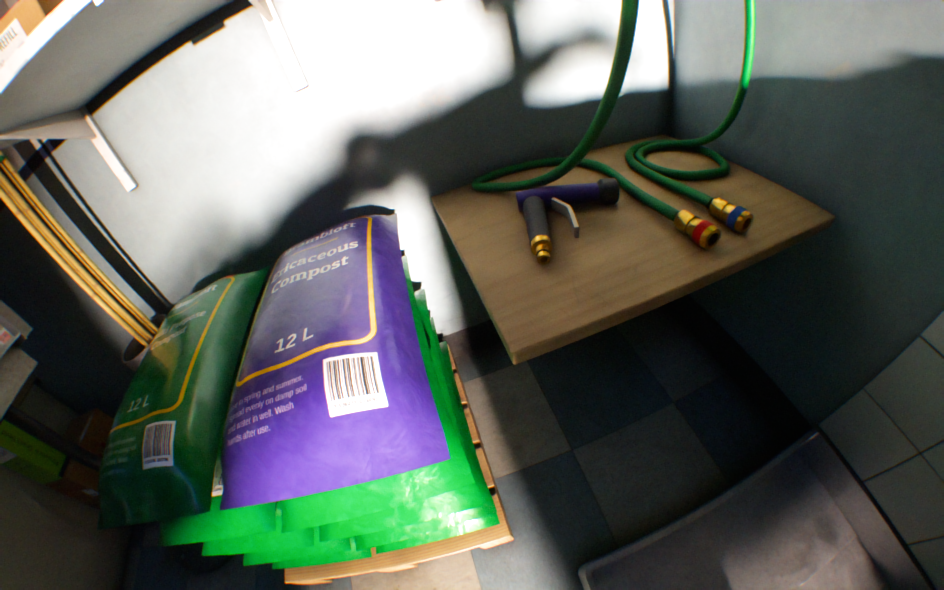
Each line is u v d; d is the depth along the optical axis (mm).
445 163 586
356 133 508
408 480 321
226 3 300
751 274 541
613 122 584
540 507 635
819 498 396
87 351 619
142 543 733
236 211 538
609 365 829
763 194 382
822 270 369
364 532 387
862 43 168
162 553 702
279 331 328
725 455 571
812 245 376
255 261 620
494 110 532
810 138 309
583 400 783
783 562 359
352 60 422
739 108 388
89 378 677
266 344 318
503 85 501
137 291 571
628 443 673
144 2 185
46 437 397
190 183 473
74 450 452
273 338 322
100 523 254
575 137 597
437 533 524
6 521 385
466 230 495
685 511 529
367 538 458
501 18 417
